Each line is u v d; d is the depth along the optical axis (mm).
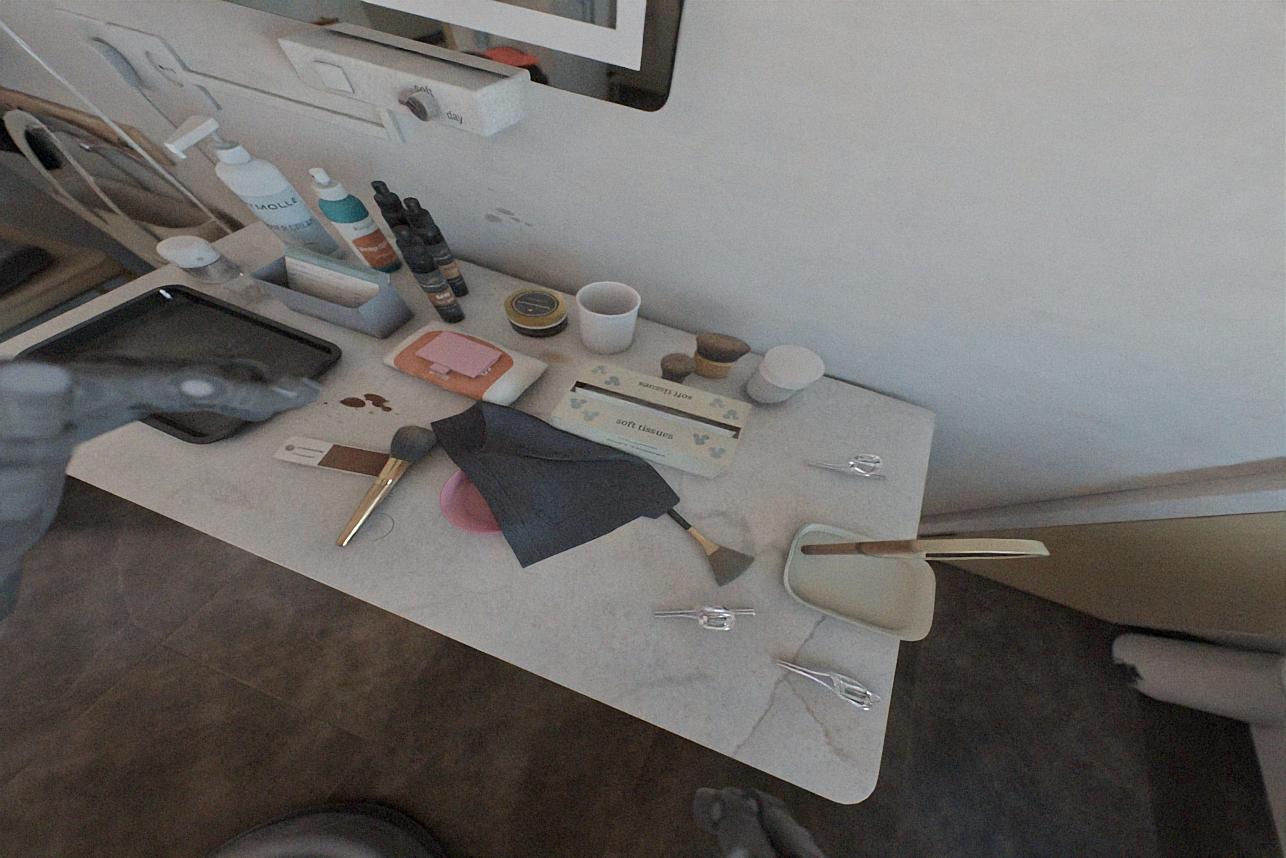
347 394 498
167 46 478
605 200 461
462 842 788
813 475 498
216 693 873
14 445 134
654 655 378
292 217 532
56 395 138
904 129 303
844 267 430
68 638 901
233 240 625
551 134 410
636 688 363
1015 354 454
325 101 474
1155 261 324
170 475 425
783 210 396
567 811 826
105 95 612
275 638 936
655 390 463
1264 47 216
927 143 306
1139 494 587
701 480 480
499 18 310
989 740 962
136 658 894
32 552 984
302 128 528
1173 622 967
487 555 412
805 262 442
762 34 283
